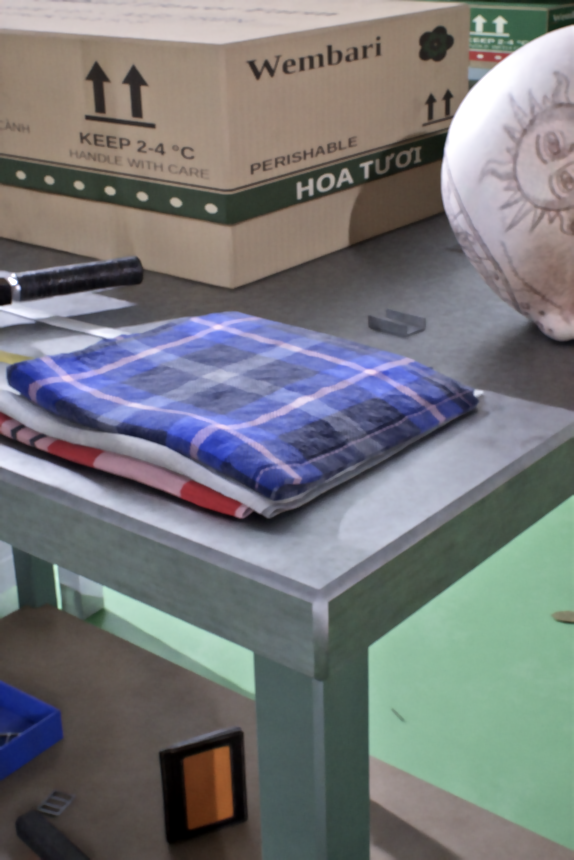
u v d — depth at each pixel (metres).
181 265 0.830
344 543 0.499
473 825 1.175
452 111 0.945
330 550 0.494
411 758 1.548
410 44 0.886
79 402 0.585
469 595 1.893
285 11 0.916
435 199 0.964
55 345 0.722
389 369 0.623
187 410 0.573
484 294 0.787
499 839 1.157
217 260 0.808
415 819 1.185
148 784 1.241
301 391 0.594
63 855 1.119
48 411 0.601
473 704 1.645
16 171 0.899
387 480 0.550
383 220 0.918
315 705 0.503
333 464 0.545
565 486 0.603
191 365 0.628
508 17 3.067
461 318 0.746
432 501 0.530
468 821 1.180
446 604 1.872
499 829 1.169
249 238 0.809
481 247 0.669
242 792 1.173
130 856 1.150
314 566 0.483
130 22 0.875
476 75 3.169
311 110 0.820
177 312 0.771
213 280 0.816
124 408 0.577
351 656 0.488
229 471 0.526
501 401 0.628
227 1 1.004
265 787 0.539
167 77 0.778
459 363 0.678
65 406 0.584
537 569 1.958
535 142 0.627
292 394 0.590
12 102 0.877
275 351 0.645
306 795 0.524
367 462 0.562
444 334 0.721
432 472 0.556
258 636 0.492
